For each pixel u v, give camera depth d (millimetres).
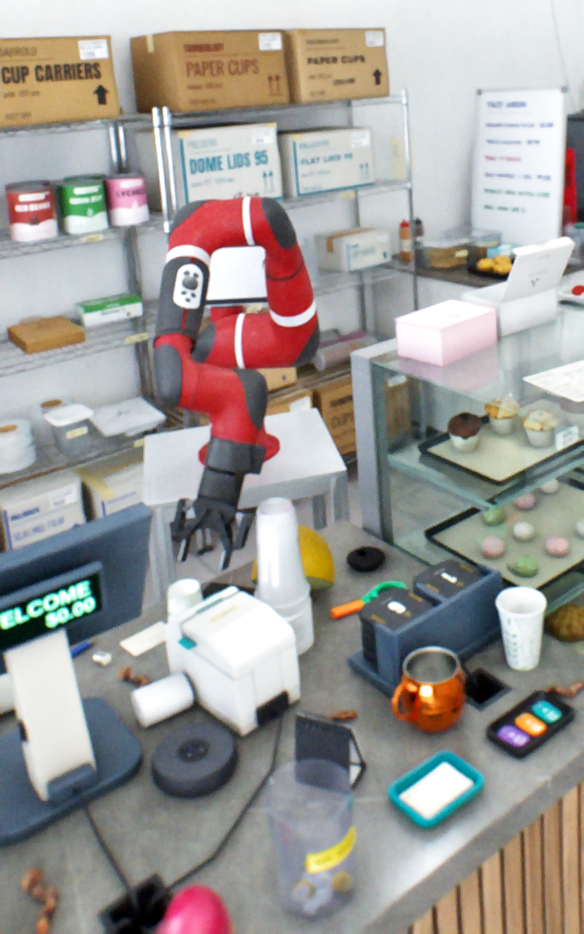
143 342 3765
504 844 1144
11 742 1275
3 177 3375
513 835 1155
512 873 1224
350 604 1612
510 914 1230
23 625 1134
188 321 1627
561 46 5439
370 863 1071
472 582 1493
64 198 3157
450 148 4898
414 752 1260
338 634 1549
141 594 1349
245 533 1550
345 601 1646
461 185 4979
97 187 3188
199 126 3714
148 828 1138
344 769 1186
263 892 1037
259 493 2085
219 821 1147
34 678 1170
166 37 3343
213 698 1338
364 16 4432
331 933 982
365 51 3905
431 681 1366
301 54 3673
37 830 1134
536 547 1811
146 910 1055
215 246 1820
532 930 1269
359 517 3770
